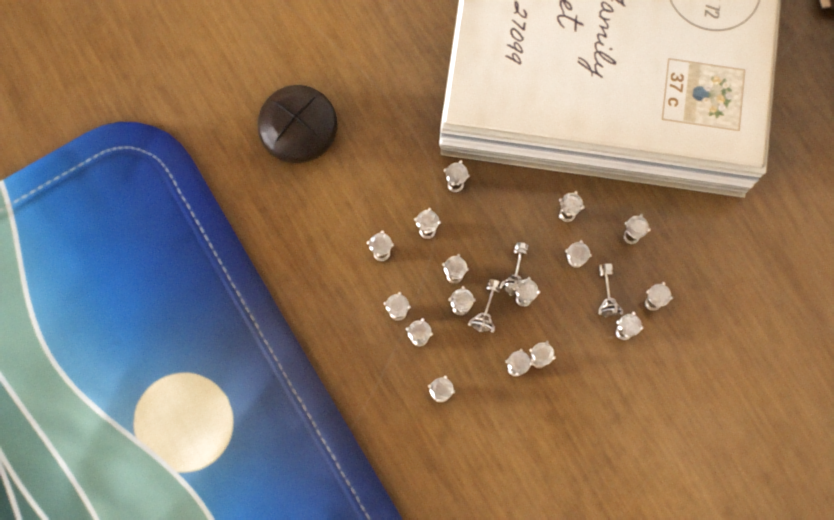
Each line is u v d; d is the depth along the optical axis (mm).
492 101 411
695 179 425
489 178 438
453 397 424
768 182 437
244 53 446
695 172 417
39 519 414
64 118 441
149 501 415
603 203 436
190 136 440
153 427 420
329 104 433
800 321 429
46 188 434
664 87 412
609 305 423
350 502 415
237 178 438
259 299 427
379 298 430
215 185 437
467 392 425
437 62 445
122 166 435
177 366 423
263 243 433
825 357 427
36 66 445
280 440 419
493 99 411
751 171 408
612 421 423
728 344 427
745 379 425
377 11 448
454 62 414
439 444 421
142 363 423
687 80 412
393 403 424
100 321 426
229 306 427
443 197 436
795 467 420
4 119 441
